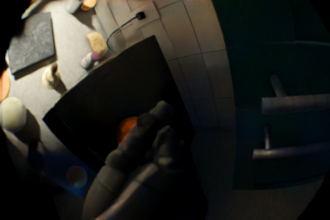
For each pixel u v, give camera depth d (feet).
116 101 0.825
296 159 0.484
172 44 1.425
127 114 0.905
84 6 1.135
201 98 1.794
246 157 0.612
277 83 0.260
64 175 0.966
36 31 0.627
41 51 0.759
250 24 0.243
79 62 1.314
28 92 0.700
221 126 2.002
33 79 0.754
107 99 0.761
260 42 0.260
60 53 1.050
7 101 0.358
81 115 0.594
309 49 0.178
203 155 1.845
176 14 1.156
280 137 0.421
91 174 1.321
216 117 1.917
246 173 0.748
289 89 0.289
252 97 0.378
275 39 0.231
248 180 0.829
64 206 1.440
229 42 0.303
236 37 0.285
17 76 0.544
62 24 0.980
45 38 0.766
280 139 0.428
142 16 1.188
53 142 0.949
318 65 0.179
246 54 0.302
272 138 0.446
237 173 0.789
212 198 1.239
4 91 0.381
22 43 0.495
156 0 1.100
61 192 1.717
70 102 0.537
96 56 1.232
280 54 0.247
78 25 1.205
